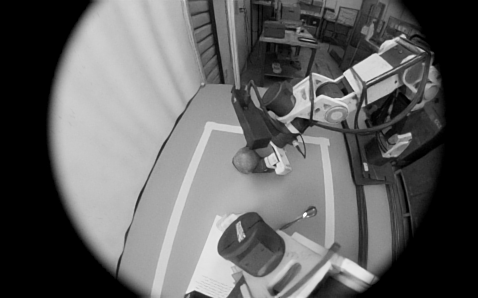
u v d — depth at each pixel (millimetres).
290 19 1681
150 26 254
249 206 302
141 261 181
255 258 70
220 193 324
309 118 216
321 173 345
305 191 318
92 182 160
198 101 557
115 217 198
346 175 332
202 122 480
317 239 234
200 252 225
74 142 124
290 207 295
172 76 417
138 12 197
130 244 204
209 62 887
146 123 335
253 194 321
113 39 167
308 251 74
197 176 353
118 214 210
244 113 198
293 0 3064
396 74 109
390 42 117
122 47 198
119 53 195
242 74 2061
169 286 154
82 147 142
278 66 1676
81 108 136
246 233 92
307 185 327
